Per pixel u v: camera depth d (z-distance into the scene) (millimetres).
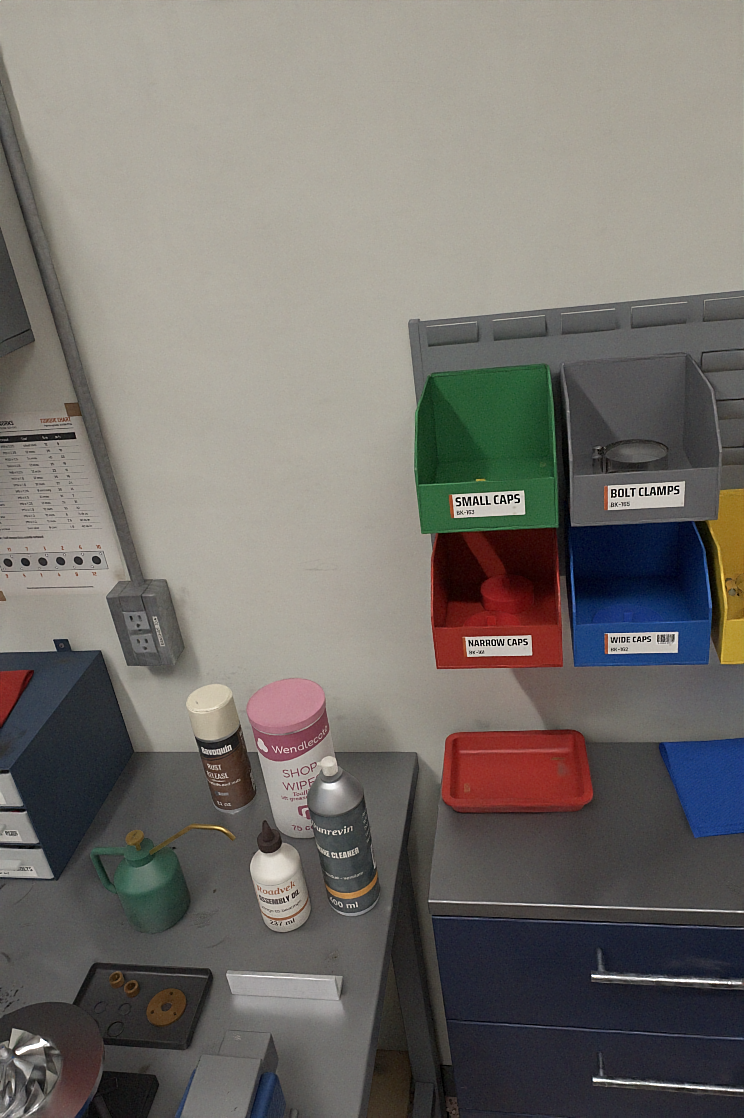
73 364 1051
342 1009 917
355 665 1232
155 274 1005
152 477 1135
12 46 912
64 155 957
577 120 866
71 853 1171
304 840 1145
